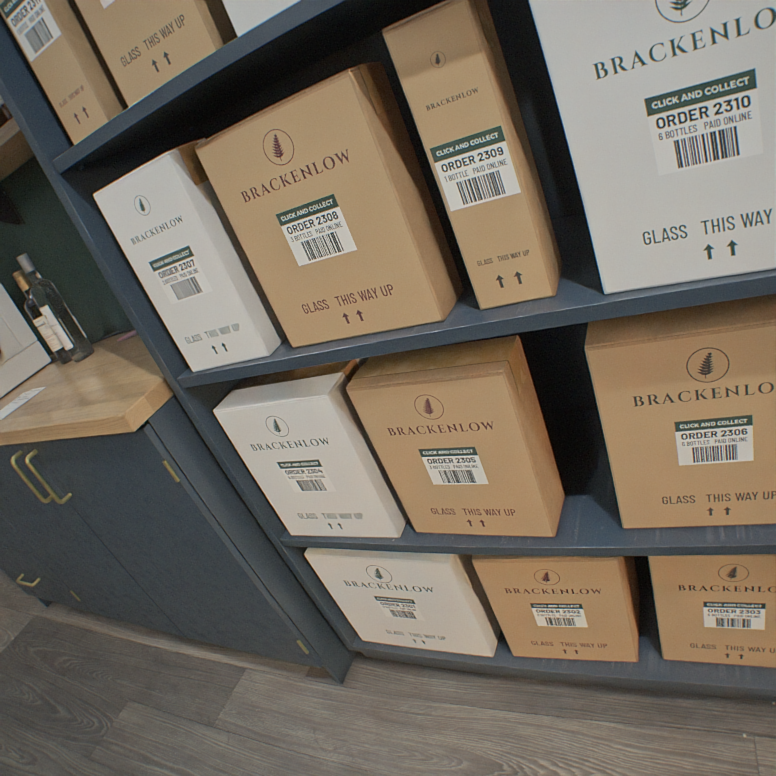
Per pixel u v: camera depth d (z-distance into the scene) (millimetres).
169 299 886
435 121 603
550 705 1122
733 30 435
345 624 1327
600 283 662
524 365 825
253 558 1159
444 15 535
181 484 1024
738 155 490
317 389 916
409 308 746
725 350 630
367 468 966
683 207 539
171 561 1257
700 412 688
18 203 1476
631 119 512
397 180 661
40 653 1890
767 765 871
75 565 1580
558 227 902
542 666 1107
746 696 969
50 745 1493
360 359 990
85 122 757
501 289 696
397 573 1103
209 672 1548
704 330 628
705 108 479
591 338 708
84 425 1003
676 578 874
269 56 670
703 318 647
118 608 1658
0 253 1642
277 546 1176
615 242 590
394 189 655
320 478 1012
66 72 718
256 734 1312
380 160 639
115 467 1091
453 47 551
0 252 1639
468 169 623
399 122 684
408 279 720
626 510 827
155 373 1063
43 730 1554
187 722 1412
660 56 470
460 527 971
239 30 594
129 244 847
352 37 806
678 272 579
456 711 1191
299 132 655
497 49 601
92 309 1620
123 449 1034
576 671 1068
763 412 654
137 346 1343
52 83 737
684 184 526
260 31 572
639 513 821
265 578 1182
